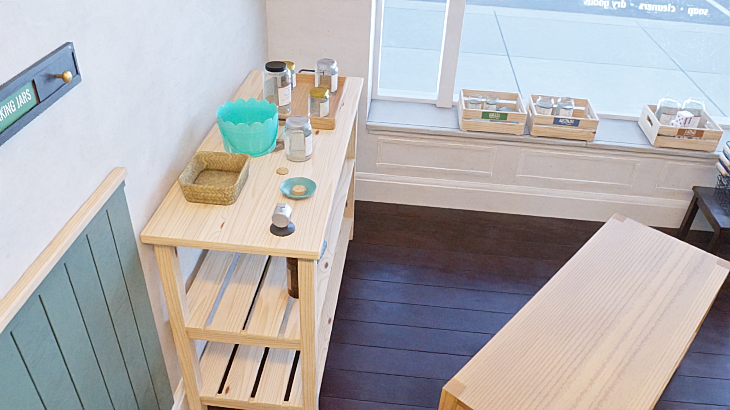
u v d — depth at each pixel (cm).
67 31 108.8
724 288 260.5
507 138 277.1
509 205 300.3
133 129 140.2
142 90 143.1
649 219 296.7
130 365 147.4
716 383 215.6
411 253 272.8
